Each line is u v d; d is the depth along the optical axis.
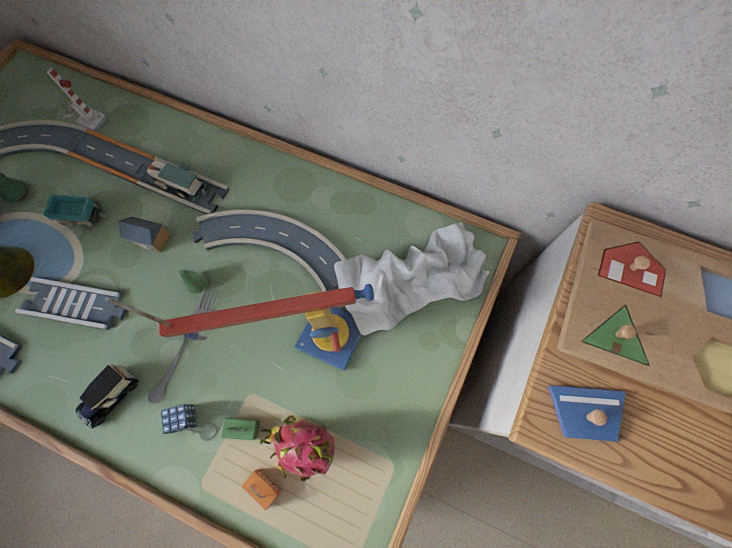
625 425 0.468
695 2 0.326
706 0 0.321
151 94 0.808
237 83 0.693
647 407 0.474
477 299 0.682
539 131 0.510
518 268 0.867
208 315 0.452
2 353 0.651
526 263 0.833
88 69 0.829
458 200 0.729
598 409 0.448
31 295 0.689
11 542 0.976
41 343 0.663
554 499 0.998
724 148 0.427
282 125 0.753
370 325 0.651
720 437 0.464
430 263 0.658
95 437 0.617
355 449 0.610
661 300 0.501
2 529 0.984
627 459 0.457
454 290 0.635
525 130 0.518
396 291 0.658
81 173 0.765
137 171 0.758
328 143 0.741
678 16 0.339
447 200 0.745
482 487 1.007
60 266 0.705
